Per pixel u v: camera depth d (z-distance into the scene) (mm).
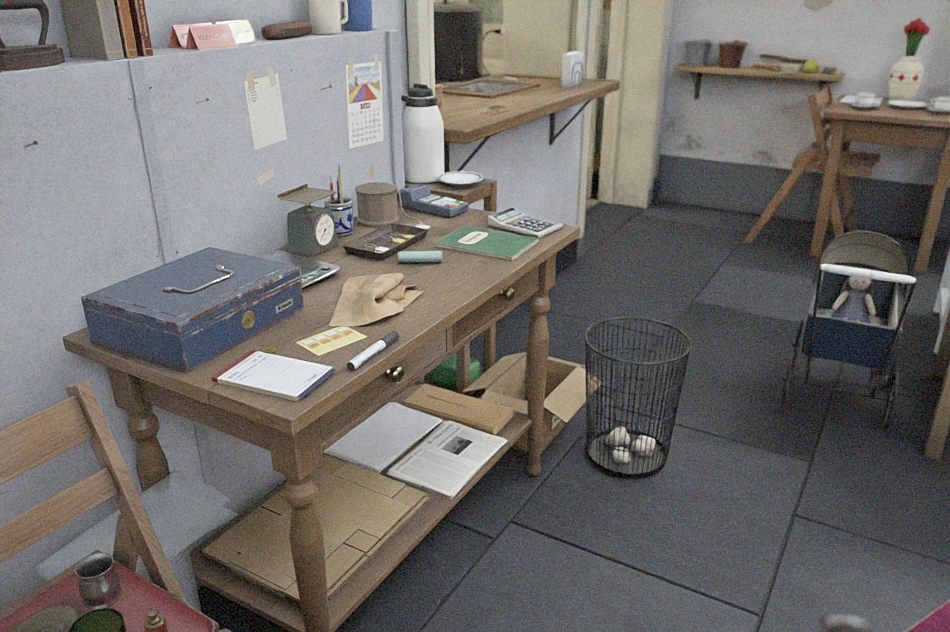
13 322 1343
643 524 2080
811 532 2049
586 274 3758
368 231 1959
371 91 2054
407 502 1813
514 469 2306
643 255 4002
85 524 1560
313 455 1287
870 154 4030
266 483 2019
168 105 1522
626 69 4515
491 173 2972
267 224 1825
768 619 1778
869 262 2757
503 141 3002
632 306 3405
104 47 1390
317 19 1895
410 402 2231
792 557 1963
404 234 1921
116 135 1439
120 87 1425
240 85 1668
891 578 1896
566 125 3304
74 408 1157
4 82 1247
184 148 1576
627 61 4495
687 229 4392
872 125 3638
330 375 1272
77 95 1357
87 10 1378
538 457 2244
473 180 2302
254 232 1794
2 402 1356
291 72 1790
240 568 1616
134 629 1149
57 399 1447
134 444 1624
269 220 1828
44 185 1340
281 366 1282
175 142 1554
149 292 1358
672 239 4233
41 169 1330
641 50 4432
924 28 3721
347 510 1783
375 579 1619
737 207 4675
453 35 3348
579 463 2334
